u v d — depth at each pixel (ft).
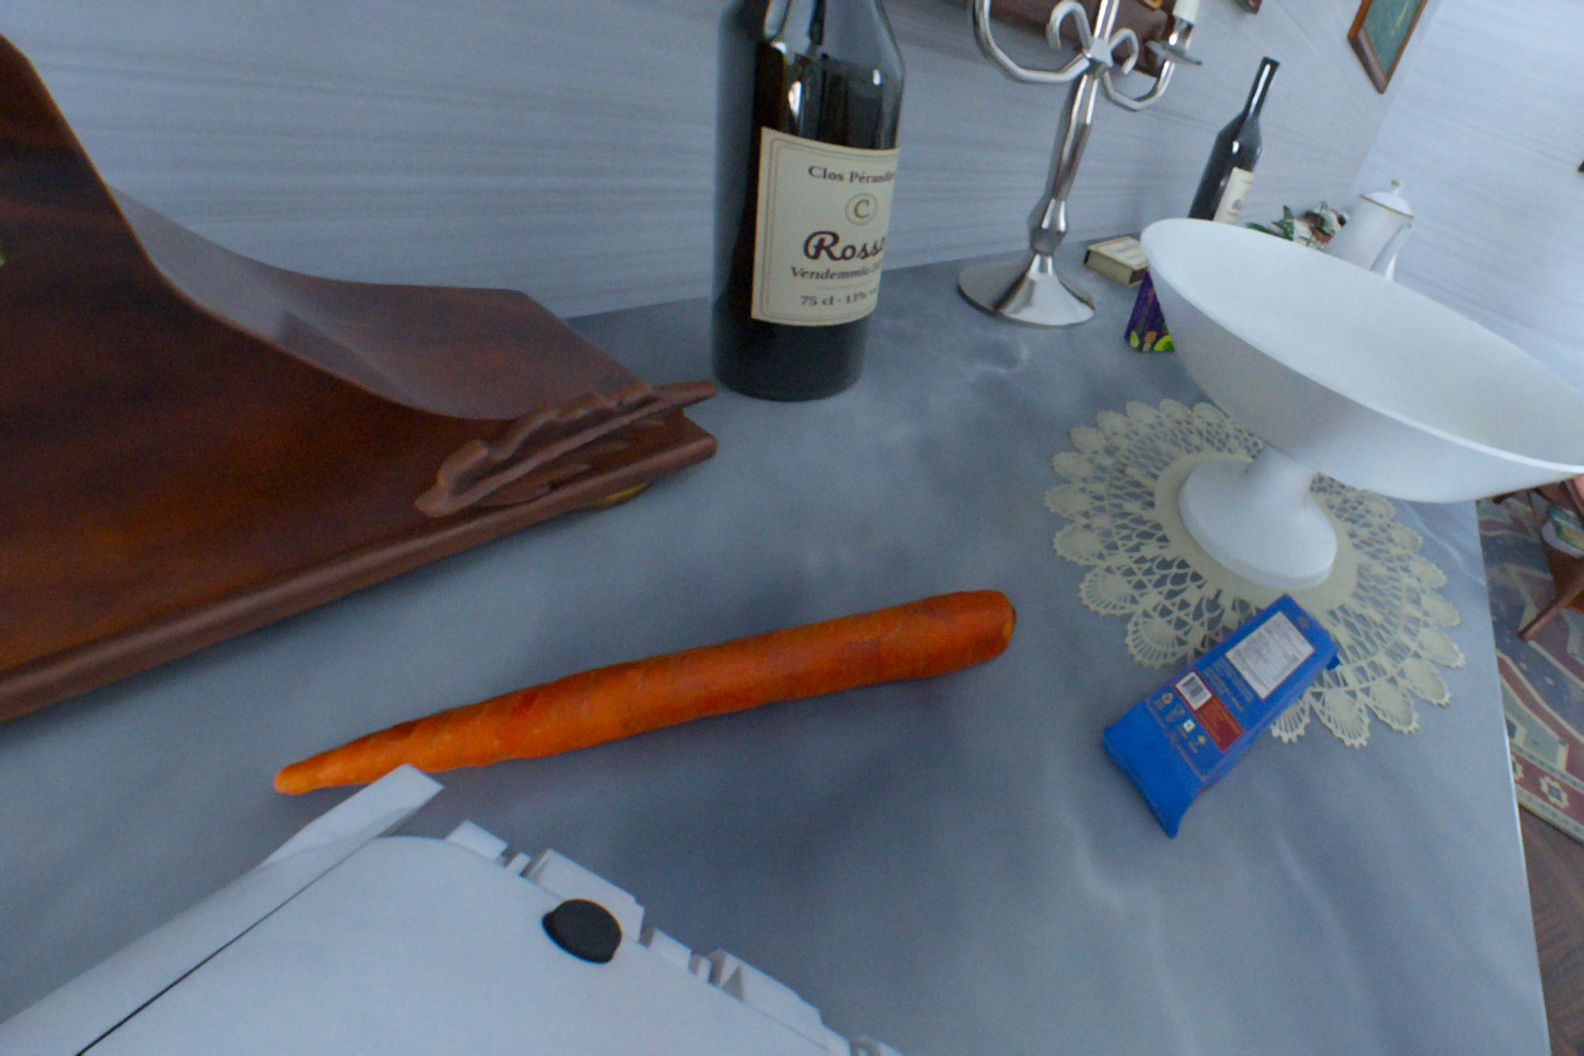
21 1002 0.344
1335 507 1.316
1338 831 0.694
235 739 0.461
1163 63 1.825
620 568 0.674
